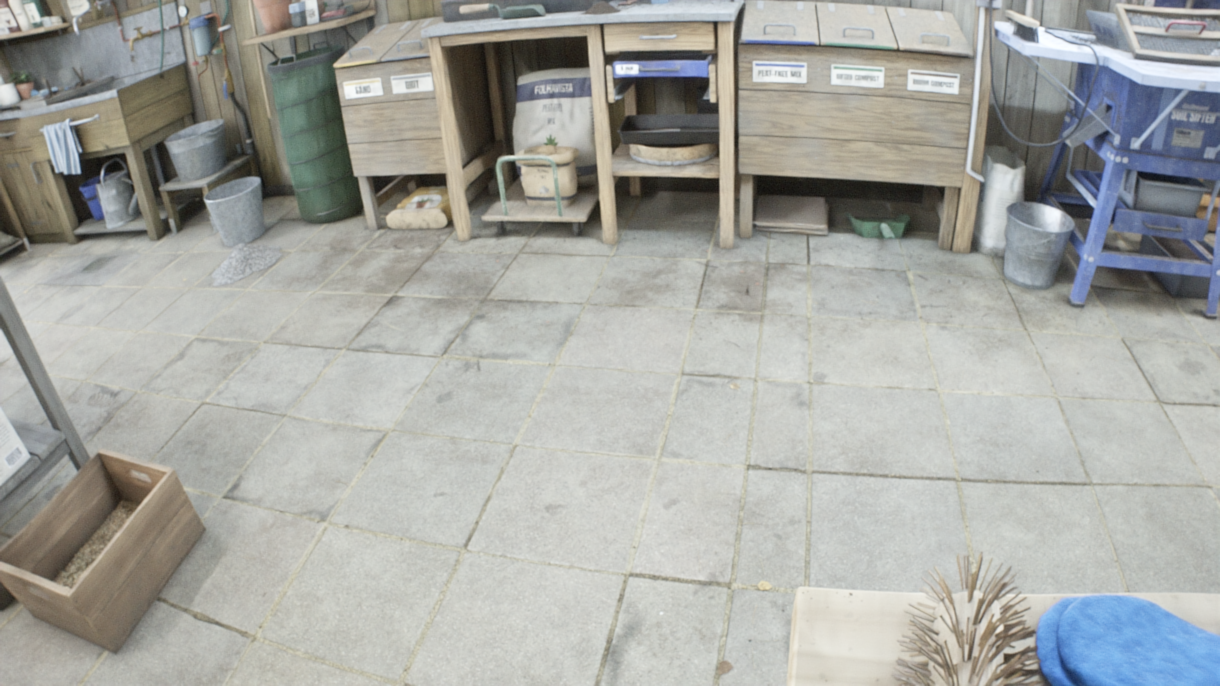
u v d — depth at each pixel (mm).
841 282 2382
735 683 1183
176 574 1421
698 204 3031
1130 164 1918
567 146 2800
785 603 1324
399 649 1276
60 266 3232
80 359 2310
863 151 2413
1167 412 1654
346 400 1988
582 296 2409
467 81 2835
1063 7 2336
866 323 2154
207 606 1347
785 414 1817
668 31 2260
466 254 2762
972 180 2366
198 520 1522
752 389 1916
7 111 3139
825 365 1985
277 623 1320
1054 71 2486
